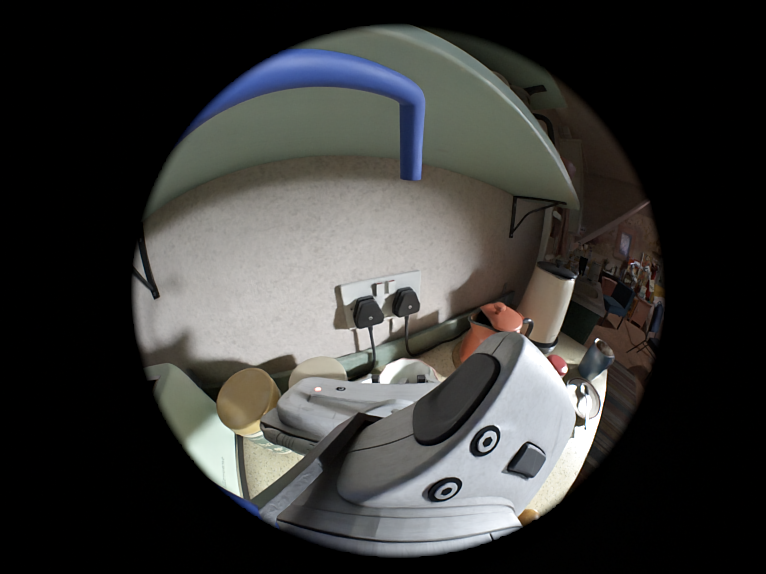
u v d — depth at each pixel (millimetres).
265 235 169
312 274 224
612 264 1837
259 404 129
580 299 621
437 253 318
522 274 583
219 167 77
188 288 119
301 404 88
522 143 92
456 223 310
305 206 182
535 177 171
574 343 331
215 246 132
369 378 175
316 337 267
